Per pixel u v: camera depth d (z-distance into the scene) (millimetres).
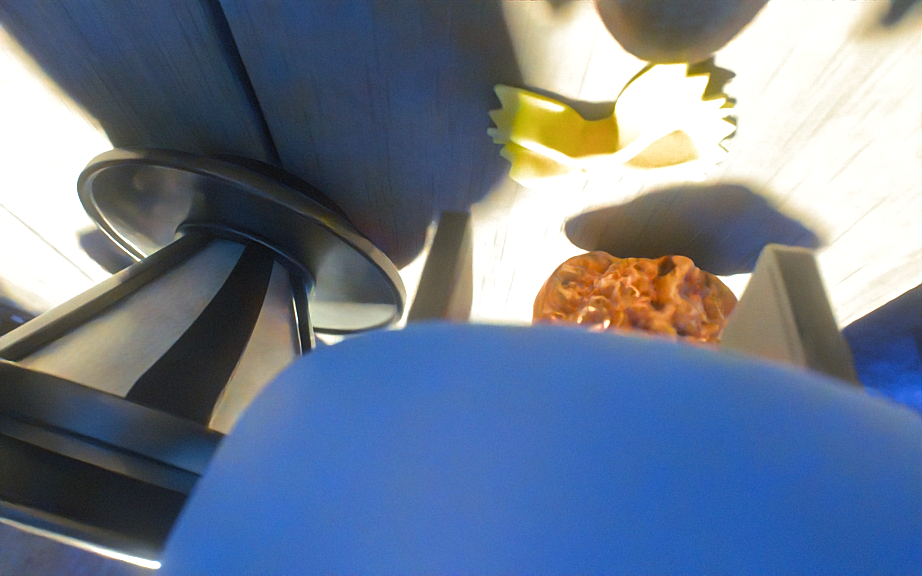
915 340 1508
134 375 100
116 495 81
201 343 107
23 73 135
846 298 118
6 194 212
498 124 97
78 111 143
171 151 114
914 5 66
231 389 108
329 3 90
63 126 152
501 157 110
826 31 71
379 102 106
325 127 118
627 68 84
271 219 125
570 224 123
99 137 152
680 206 108
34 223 233
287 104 115
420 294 62
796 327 54
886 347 1630
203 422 95
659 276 111
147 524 78
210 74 115
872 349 1661
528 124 94
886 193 91
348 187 136
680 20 54
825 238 104
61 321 108
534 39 84
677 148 90
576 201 115
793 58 75
